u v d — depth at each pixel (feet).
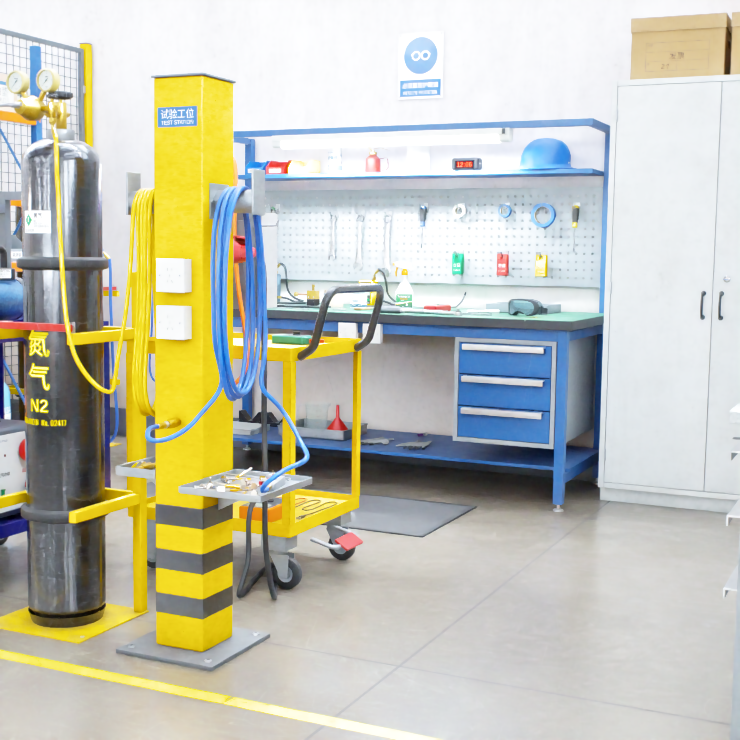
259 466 18.959
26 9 21.977
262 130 18.549
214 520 10.065
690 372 15.970
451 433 19.052
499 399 16.157
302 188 19.823
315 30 19.461
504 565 13.132
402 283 17.835
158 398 9.985
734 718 8.126
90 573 10.752
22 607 11.352
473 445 18.030
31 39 19.985
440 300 18.931
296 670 9.749
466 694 9.270
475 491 17.204
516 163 18.190
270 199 19.963
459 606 11.581
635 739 8.452
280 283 19.757
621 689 9.424
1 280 11.978
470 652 10.249
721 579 12.685
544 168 17.146
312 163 19.145
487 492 17.144
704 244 15.743
